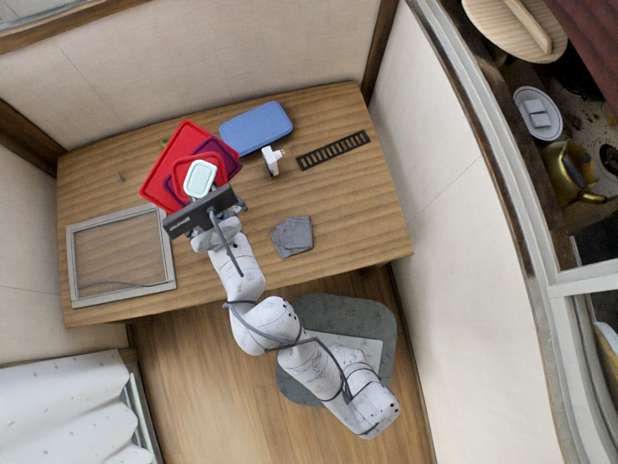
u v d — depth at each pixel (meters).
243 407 1.563
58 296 1.109
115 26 0.747
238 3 0.805
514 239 0.670
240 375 1.604
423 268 1.257
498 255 0.745
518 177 0.695
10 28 0.634
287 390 1.315
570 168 0.690
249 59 1.032
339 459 1.493
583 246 0.796
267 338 0.510
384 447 1.507
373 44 1.066
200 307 1.688
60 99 0.918
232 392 1.582
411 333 1.560
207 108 1.224
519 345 0.697
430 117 0.931
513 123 0.737
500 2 0.780
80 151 1.173
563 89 1.057
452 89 0.776
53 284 1.096
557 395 0.577
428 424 1.480
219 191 0.538
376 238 1.093
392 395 0.636
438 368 1.270
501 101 0.753
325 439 1.522
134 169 1.152
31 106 0.891
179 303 1.037
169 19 0.790
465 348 1.001
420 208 1.168
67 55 0.772
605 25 0.416
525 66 0.949
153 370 1.600
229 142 1.123
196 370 1.606
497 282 0.767
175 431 1.520
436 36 0.801
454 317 1.054
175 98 1.117
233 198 0.543
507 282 0.723
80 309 1.024
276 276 1.061
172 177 0.717
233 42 0.942
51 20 0.640
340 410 0.591
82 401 1.006
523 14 0.741
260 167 1.152
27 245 0.989
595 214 0.820
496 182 0.697
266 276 1.061
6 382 0.705
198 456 1.487
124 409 1.291
